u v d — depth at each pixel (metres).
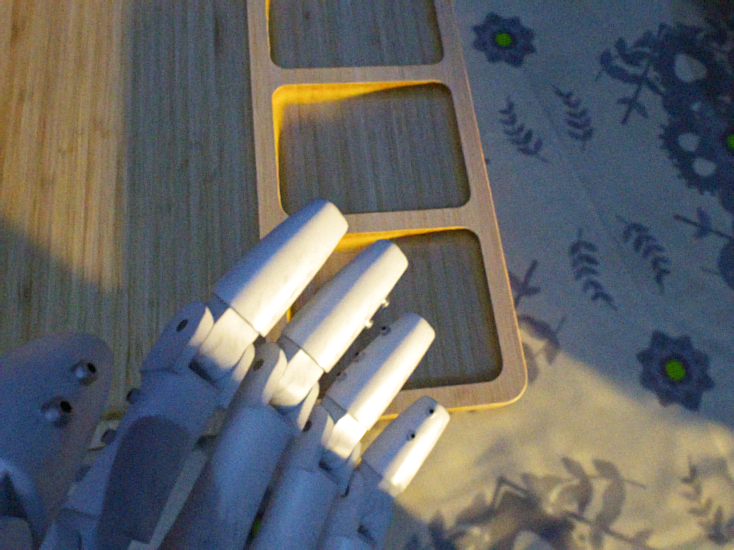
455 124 0.264
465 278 0.244
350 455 0.127
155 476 0.088
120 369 0.218
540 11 0.308
